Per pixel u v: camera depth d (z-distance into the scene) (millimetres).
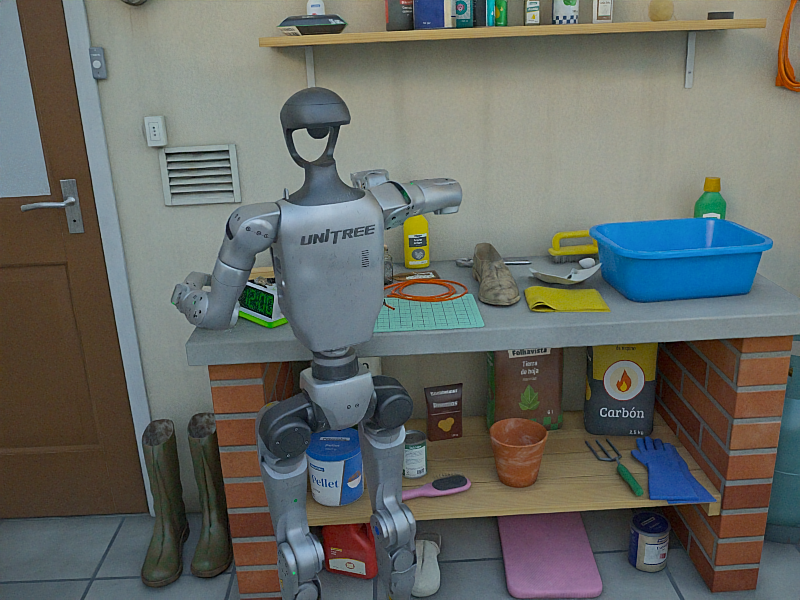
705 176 2079
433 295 1838
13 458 2298
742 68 1987
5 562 2169
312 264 1355
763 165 2074
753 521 1857
